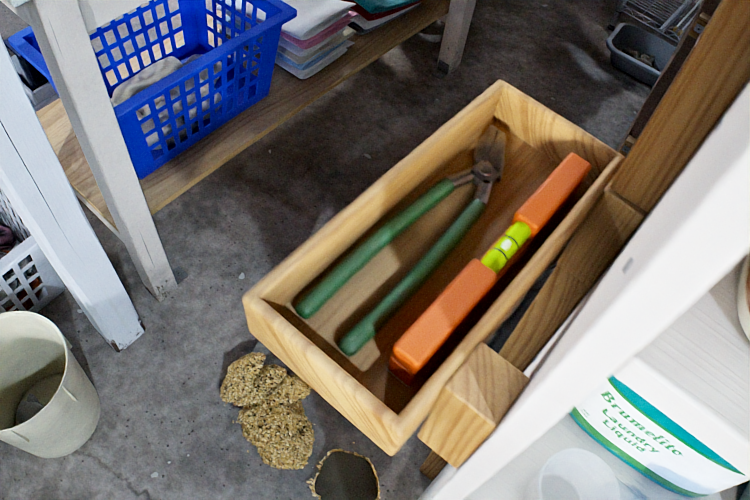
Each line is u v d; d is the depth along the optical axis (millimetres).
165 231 1511
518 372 352
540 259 400
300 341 347
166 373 1303
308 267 395
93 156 964
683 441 454
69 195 913
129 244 1209
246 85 1381
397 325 406
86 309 1151
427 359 361
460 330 409
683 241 166
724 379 218
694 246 164
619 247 469
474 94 1943
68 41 778
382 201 432
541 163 508
